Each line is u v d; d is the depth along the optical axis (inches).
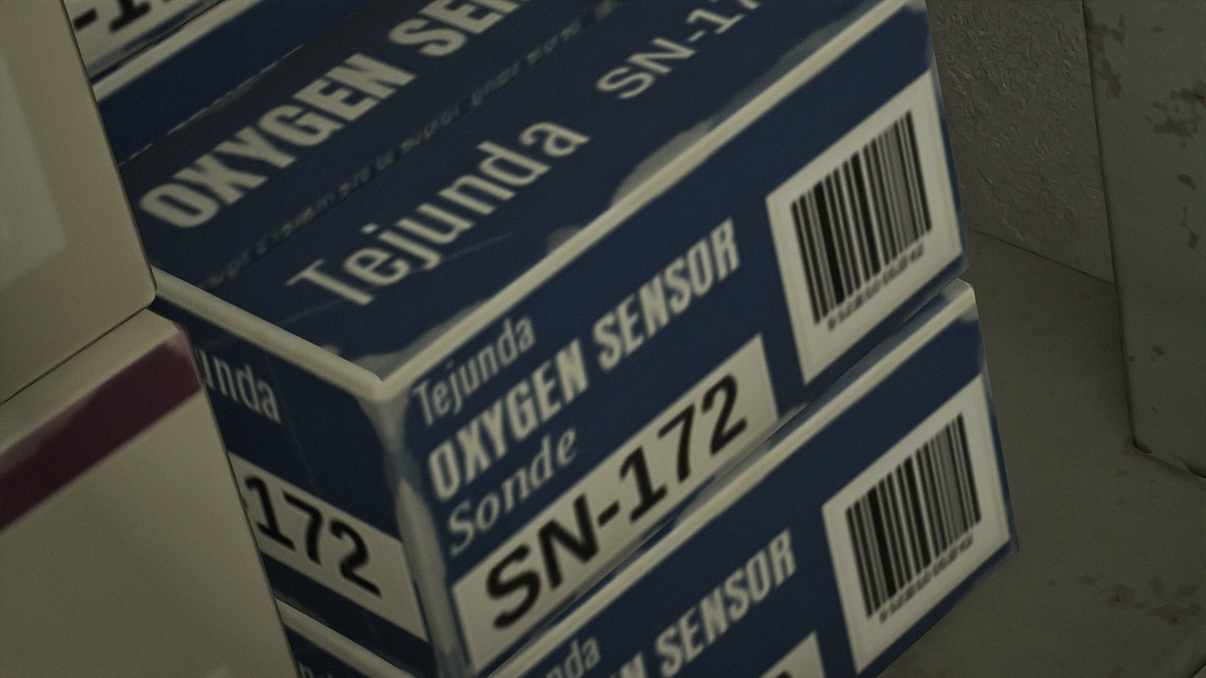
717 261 16.52
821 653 17.92
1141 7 17.86
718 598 17.15
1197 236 18.45
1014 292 21.32
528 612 16.04
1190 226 18.45
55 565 12.87
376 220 16.03
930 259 17.88
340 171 16.47
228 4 18.20
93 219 12.82
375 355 15.07
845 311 17.41
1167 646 18.28
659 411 16.44
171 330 13.07
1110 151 18.62
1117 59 18.20
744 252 16.66
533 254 15.57
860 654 18.19
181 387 13.13
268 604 13.79
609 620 16.55
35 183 12.57
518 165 16.25
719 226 16.47
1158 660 18.20
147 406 13.02
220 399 16.03
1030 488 19.62
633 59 16.94
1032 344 20.82
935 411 18.16
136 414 12.99
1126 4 17.93
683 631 17.00
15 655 12.83
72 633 13.02
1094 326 20.88
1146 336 19.19
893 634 18.37
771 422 17.15
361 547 15.74
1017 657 18.39
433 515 15.36
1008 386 20.49
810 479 17.48
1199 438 19.30
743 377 16.89
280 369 15.45
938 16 32.26
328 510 15.79
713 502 16.95
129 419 12.97
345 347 15.17
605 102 16.63
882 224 17.49
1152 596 18.65
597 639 16.51
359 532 15.68
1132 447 19.80
